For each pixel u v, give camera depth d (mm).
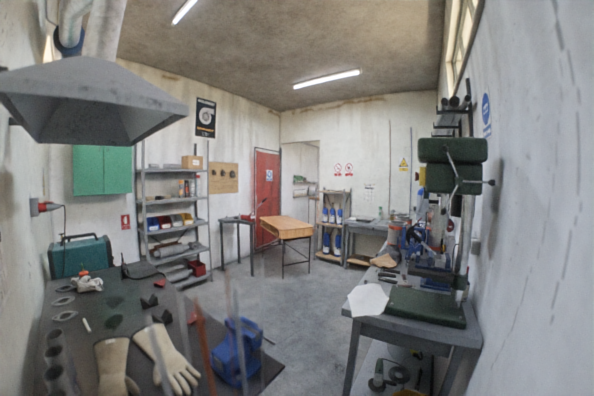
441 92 2426
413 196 3342
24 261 621
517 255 436
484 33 608
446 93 1982
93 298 823
